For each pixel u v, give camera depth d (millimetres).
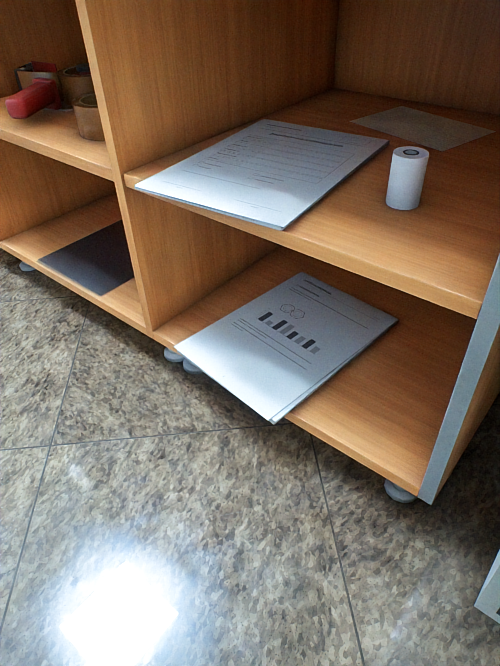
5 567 615
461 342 777
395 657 528
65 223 1131
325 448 738
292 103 869
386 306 855
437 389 702
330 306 841
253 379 713
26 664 533
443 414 667
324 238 502
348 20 865
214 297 890
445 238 495
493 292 396
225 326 808
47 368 891
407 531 635
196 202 560
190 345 774
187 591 586
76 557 622
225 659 531
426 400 687
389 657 528
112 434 771
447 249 478
